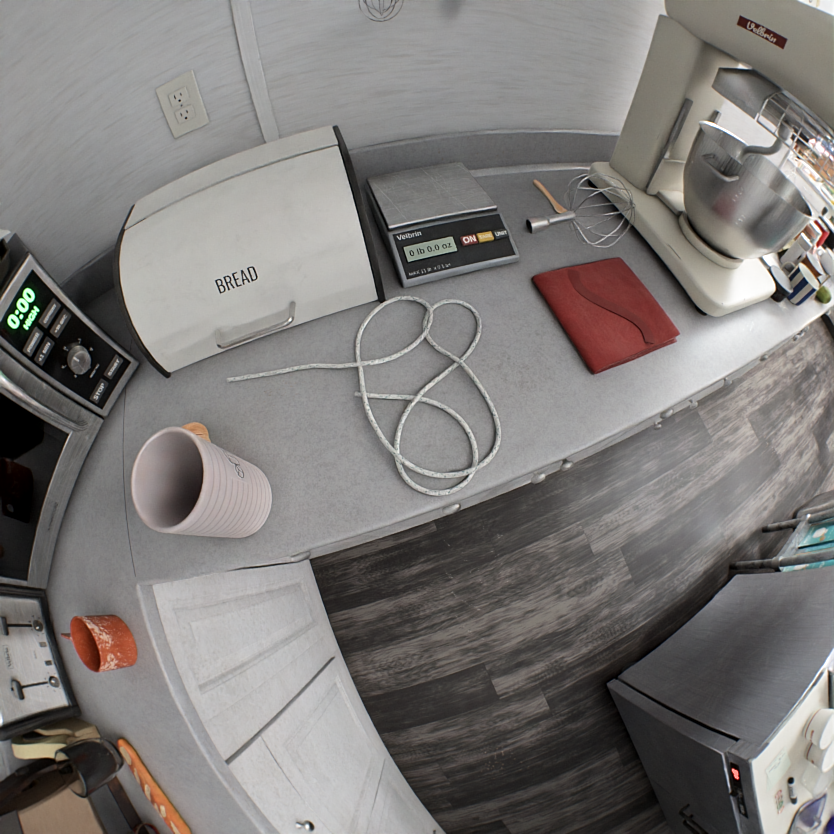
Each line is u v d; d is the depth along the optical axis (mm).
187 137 374
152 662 260
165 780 143
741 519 1213
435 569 1151
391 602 1094
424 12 329
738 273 521
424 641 1036
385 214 503
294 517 370
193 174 387
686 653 759
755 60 180
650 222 556
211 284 378
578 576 1142
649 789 614
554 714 900
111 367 376
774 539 1153
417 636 1043
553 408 440
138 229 342
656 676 741
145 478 258
